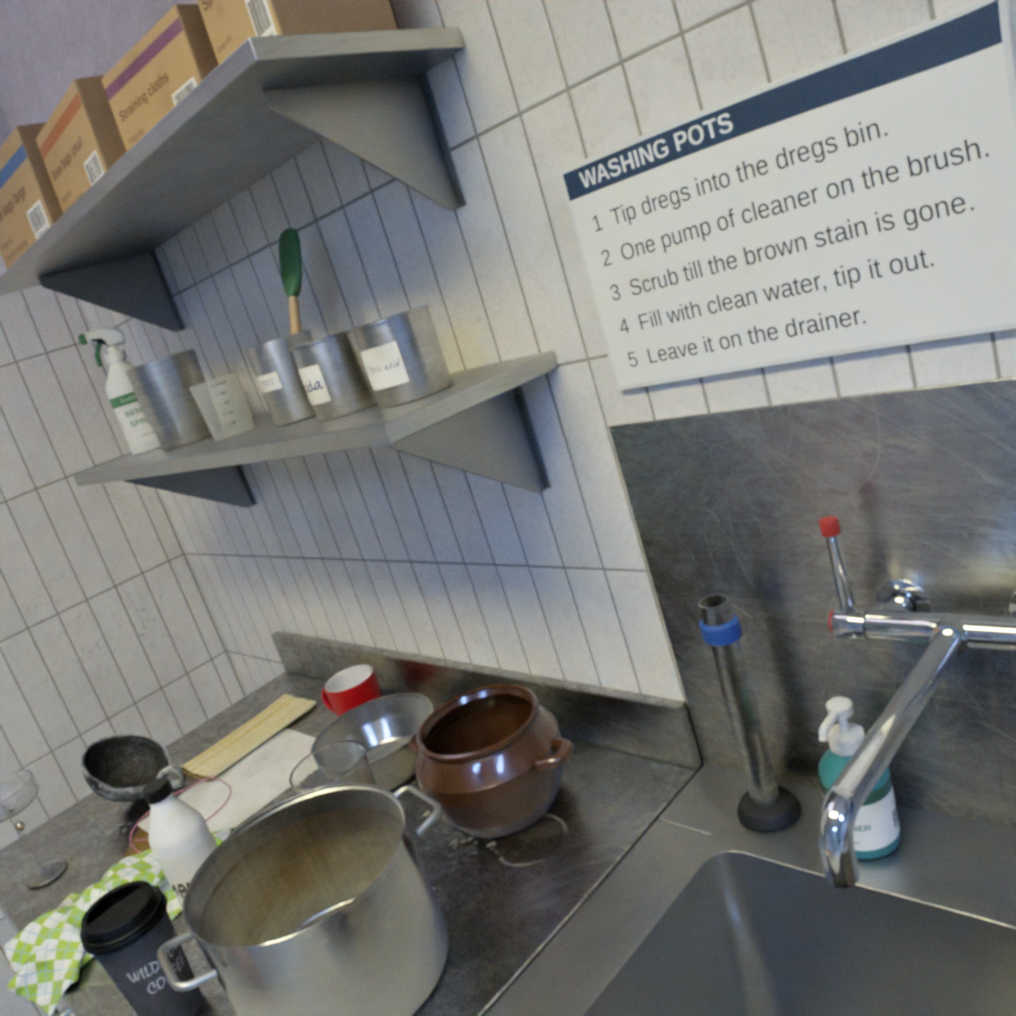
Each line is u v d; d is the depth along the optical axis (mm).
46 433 1817
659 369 877
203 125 861
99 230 1197
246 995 788
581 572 1095
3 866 1371
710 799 1003
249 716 1659
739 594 927
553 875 962
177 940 843
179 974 898
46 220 1239
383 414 883
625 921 862
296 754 1441
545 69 839
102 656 1887
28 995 1033
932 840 831
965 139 609
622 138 813
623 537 1019
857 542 807
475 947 892
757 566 896
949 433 708
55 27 1468
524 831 1054
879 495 773
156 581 1975
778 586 888
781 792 947
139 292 1516
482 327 1041
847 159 673
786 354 777
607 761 1140
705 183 764
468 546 1240
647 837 974
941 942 766
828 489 806
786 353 776
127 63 958
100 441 1896
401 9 930
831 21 646
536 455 1061
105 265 1475
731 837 930
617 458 968
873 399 742
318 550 1561
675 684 1060
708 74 731
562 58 821
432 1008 829
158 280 1541
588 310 921
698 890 900
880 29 625
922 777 859
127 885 921
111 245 1343
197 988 926
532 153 891
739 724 907
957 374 691
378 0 843
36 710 1787
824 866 563
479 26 870
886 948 815
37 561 1798
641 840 972
